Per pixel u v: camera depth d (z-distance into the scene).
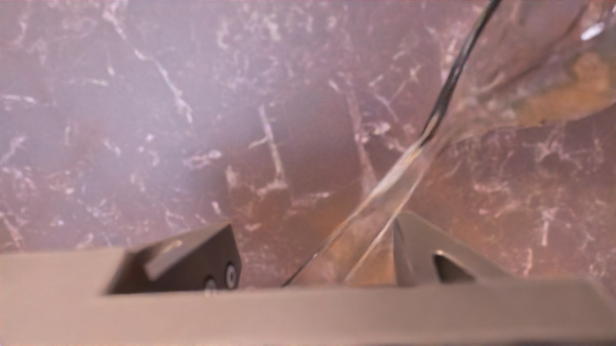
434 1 0.092
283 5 0.093
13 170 0.108
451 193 0.108
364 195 0.109
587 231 0.112
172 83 0.100
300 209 0.111
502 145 0.104
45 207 0.112
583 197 0.108
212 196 0.110
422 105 0.100
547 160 0.105
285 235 0.114
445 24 0.094
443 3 0.092
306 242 0.114
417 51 0.096
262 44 0.096
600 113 0.100
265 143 0.105
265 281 0.119
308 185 0.108
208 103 0.101
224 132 0.104
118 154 0.106
